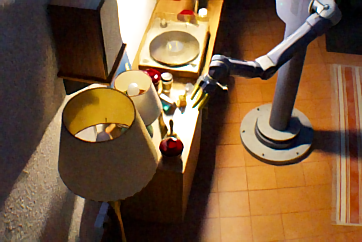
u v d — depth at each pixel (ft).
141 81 7.478
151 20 10.536
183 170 7.374
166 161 7.537
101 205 8.408
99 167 4.838
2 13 4.469
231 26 14.323
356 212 8.899
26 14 4.972
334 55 13.017
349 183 9.541
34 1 5.129
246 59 13.126
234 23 14.431
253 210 9.290
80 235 7.332
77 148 4.811
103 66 5.691
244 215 9.208
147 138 5.264
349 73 12.370
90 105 5.606
